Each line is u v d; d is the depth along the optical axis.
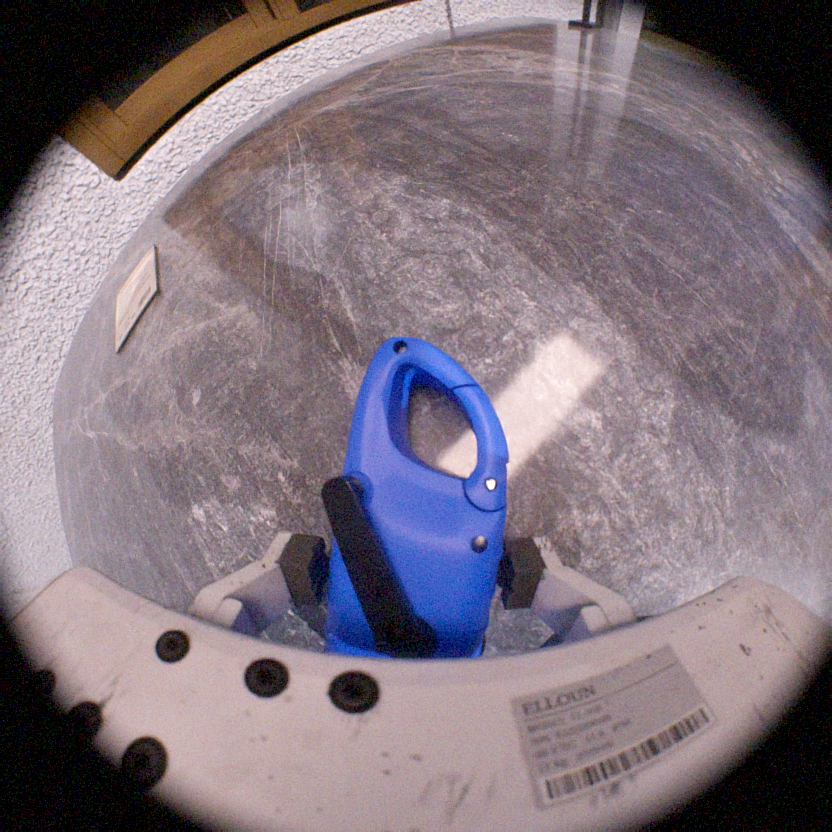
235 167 0.212
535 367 0.113
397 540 0.076
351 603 0.075
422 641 0.065
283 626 0.112
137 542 0.142
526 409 0.111
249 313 0.149
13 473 0.291
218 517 0.129
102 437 0.175
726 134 0.112
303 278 0.145
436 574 0.073
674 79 0.140
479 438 0.082
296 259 0.149
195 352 0.154
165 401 0.154
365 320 0.131
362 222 0.145
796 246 0.086
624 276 0.112
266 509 0.124
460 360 0.119
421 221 0.137
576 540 0.098
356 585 0.069
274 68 0.280
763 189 0.097
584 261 0.117
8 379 0.227
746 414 0.088
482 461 0.081
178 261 0.189
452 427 0.115
